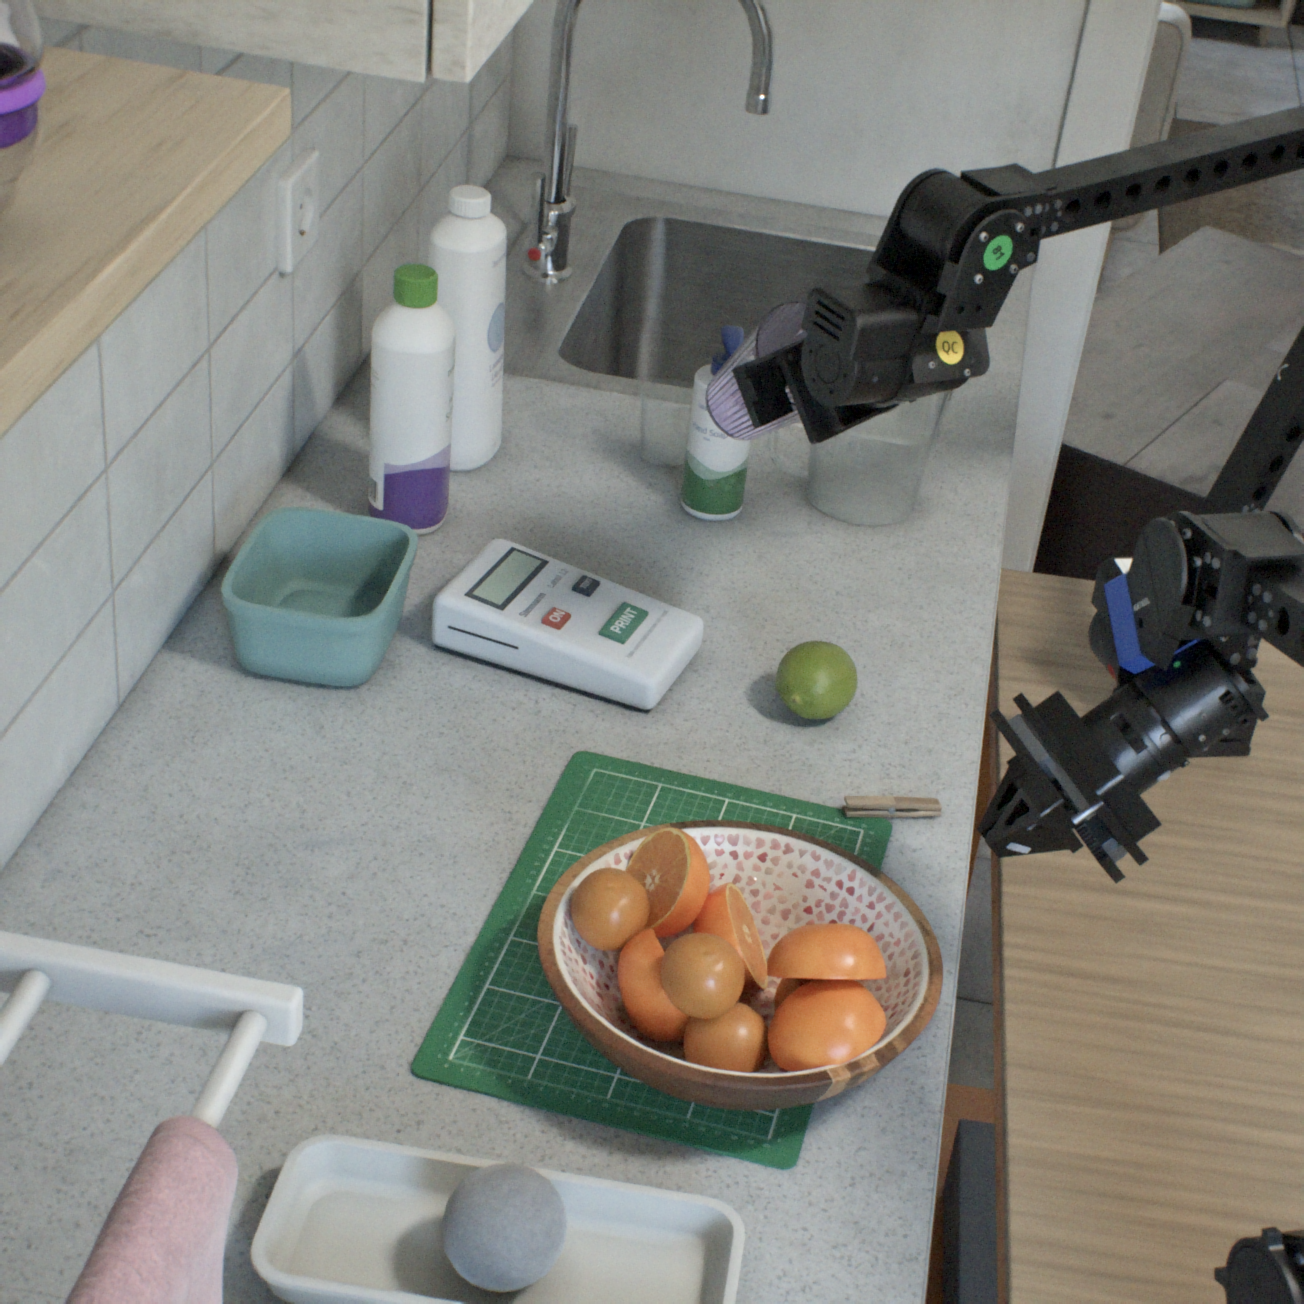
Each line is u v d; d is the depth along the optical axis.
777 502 1.986
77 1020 1.354
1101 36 2.422
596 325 2.392
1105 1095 1.528
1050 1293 1.377
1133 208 1.520
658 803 1.591
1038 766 1.280
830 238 2.502
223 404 1.732
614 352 2.530
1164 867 1.750
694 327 2.572
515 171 2.573
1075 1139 1.489
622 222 2.478
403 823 1.545
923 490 2.034
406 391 1.791
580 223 2.461
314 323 1.940
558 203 2.320
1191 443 2.944
